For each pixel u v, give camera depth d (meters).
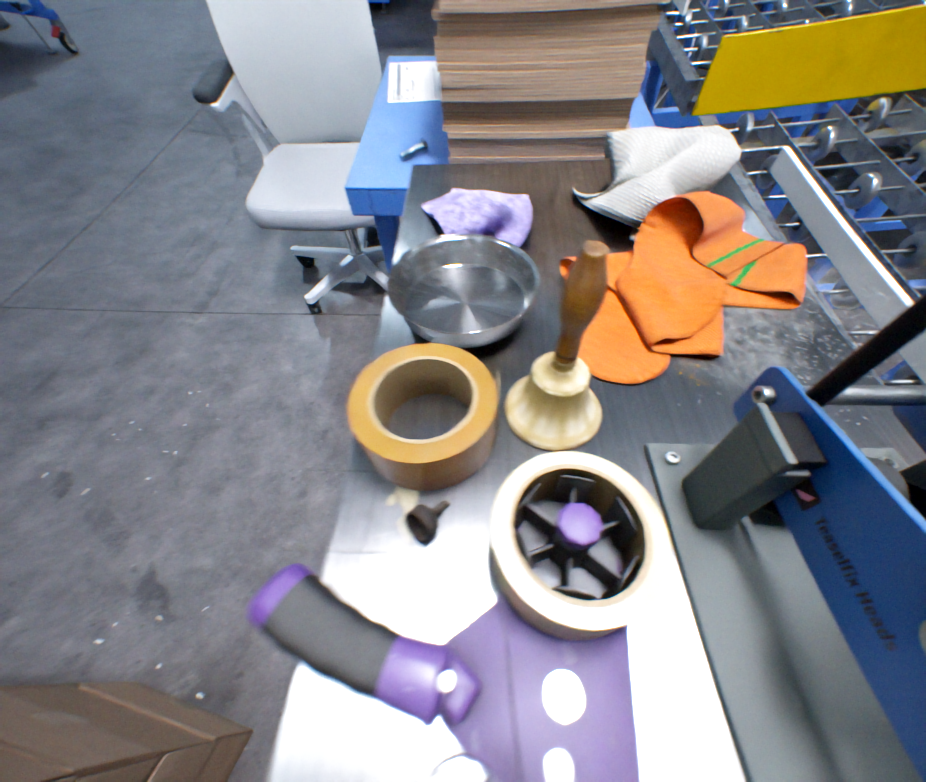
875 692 0.192
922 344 0.442
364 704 0.237
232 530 1.171
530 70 0.603
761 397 0.241
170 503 1.225
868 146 0.747
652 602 0.216
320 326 1.647
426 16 3.945
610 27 0.570
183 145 2.533
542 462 0.263
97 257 1.910
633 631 0.254
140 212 2.122
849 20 0.841
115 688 0.896
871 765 0.220
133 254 1.925
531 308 0.425
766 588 0.262
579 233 0.501
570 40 0.580
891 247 1.823
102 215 2.101
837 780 0.217
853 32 0.854
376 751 0.226
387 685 0.206
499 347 0.394
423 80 0.951
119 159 2.419
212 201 2.191
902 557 0.176
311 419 1.383
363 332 1.623
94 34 3.485
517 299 0.416
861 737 0.225
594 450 0.325
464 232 0.477
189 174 2.344
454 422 0.344
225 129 2.664
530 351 0.390
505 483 0.255
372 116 0.850
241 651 1.005
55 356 1.568
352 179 0.709
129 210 2.131
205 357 1.557
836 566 0.204
